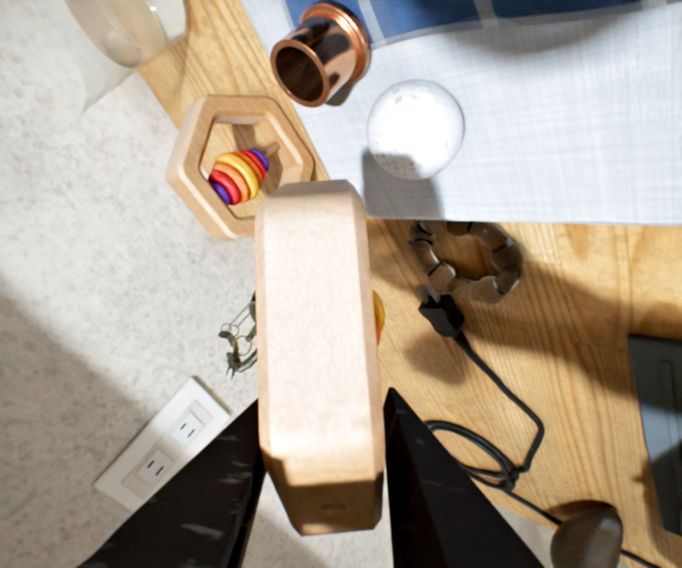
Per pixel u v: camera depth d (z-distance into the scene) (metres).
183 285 0.439
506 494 0.599
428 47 0.193
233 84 0.330
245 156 0.299
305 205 0.099
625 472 0.402
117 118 0.380
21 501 0.355
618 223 0.203
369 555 0.716
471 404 0.474
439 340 0.421
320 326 0.092
